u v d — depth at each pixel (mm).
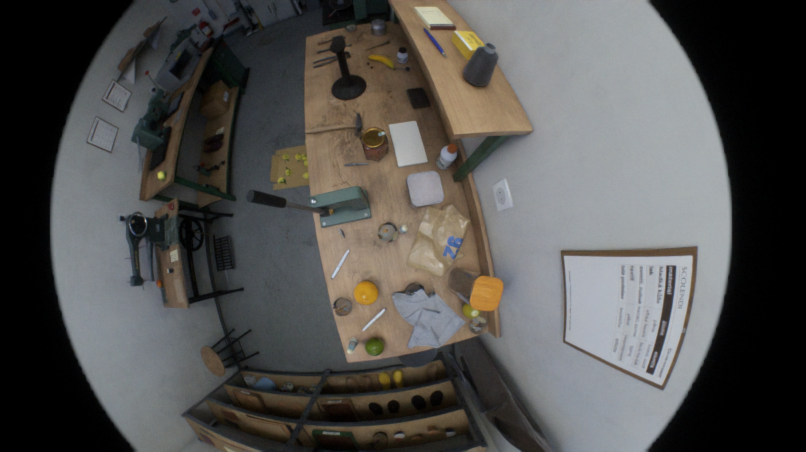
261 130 1783
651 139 93
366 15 966
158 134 739
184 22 923
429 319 749
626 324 152
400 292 768
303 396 1130
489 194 645
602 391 157
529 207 445
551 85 251
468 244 786
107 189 404
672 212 79
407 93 837
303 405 1117
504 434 357
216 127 1609
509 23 257
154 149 801
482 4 287
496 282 528
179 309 1044
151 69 541
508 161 491
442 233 774
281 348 1580
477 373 661
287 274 1651
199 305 1313
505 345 641
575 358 273
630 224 164
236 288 1629
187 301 892
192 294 1264
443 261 755
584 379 224
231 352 1502
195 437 432
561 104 249
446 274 775
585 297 267
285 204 417
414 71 865
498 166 548
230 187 1724
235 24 1749
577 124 231
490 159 583
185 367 834
